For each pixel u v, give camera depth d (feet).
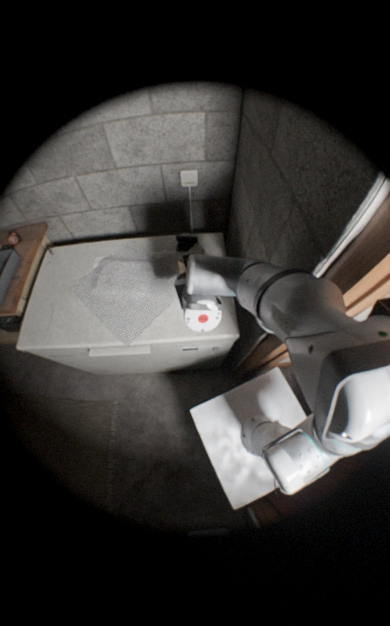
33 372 5.140
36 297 2.986
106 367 4.104
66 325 2.766
